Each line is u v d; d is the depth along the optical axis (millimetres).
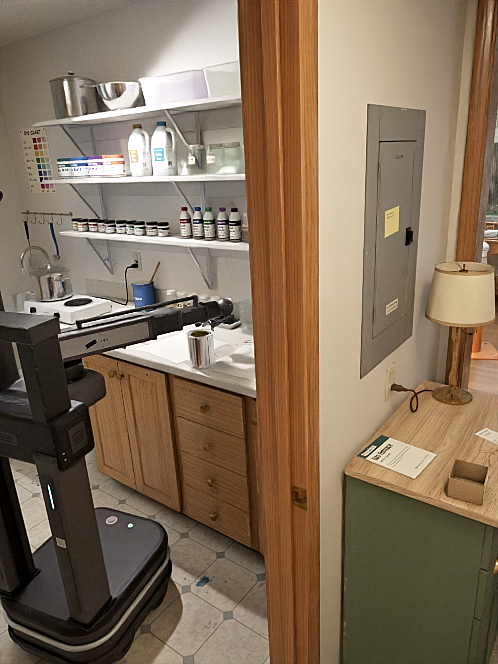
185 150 2472
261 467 1265
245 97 977
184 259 2701
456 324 1520
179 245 2664
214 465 2123
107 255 3087
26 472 2972
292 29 867
